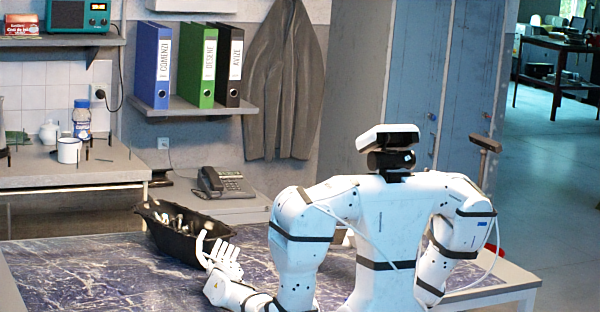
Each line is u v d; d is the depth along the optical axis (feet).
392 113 11.965
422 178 6.775
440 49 12.047
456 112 12.457
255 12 12.478
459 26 12.092
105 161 10.451
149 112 11.121
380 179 6.635
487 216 6.957
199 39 11.344
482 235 7.047
